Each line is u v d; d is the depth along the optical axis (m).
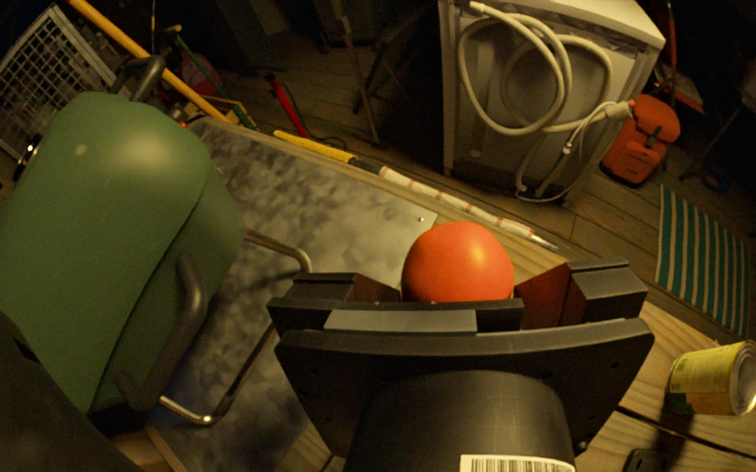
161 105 1.967
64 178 0.101
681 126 1.000
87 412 0.122
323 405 0.077
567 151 0.733
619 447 0.160
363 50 1.966
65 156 0.102
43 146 0.112
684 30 1.424
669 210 0.929
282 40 2.434
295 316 0.085
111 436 0.228
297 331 0.073
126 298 0.141
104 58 1.697
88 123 0.115
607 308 0.064
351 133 1.556
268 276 0.336
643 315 0.213
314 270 0.326
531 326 0.120
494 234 0.299
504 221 0.357
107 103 0.136
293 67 2.076
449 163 1.190
